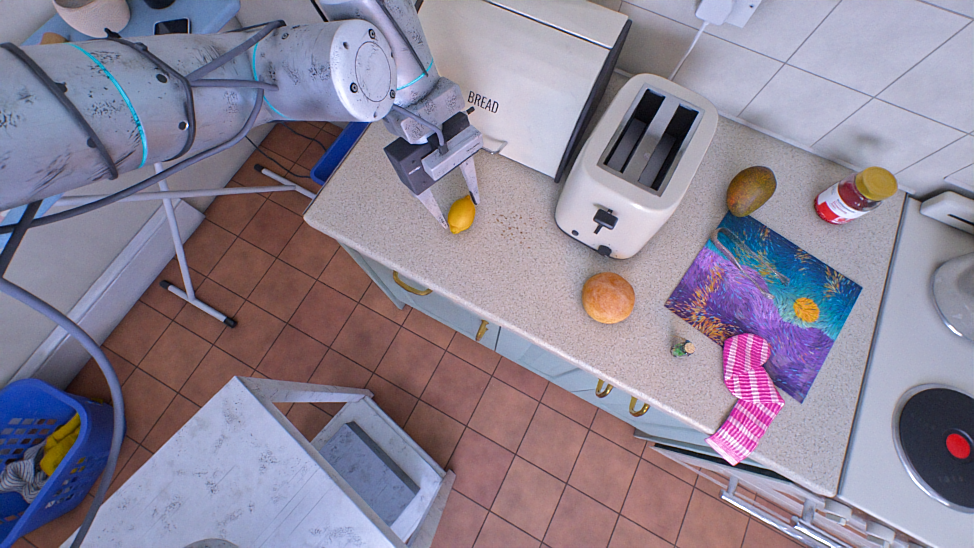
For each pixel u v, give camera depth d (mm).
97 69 322
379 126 860
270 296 1672
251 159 1869
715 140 856
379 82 456
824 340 725
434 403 1548
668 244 782
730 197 776
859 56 664
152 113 350
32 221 350
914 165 772
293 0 1268
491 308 741
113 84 327
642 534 1419
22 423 1467
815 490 665
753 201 751
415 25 493
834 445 674
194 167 1646
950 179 761
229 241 1745
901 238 798
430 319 1647
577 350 719
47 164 299
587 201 649
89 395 1548
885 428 689
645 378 705
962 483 657
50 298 1382
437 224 792
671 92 666
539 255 774
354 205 803
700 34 705
